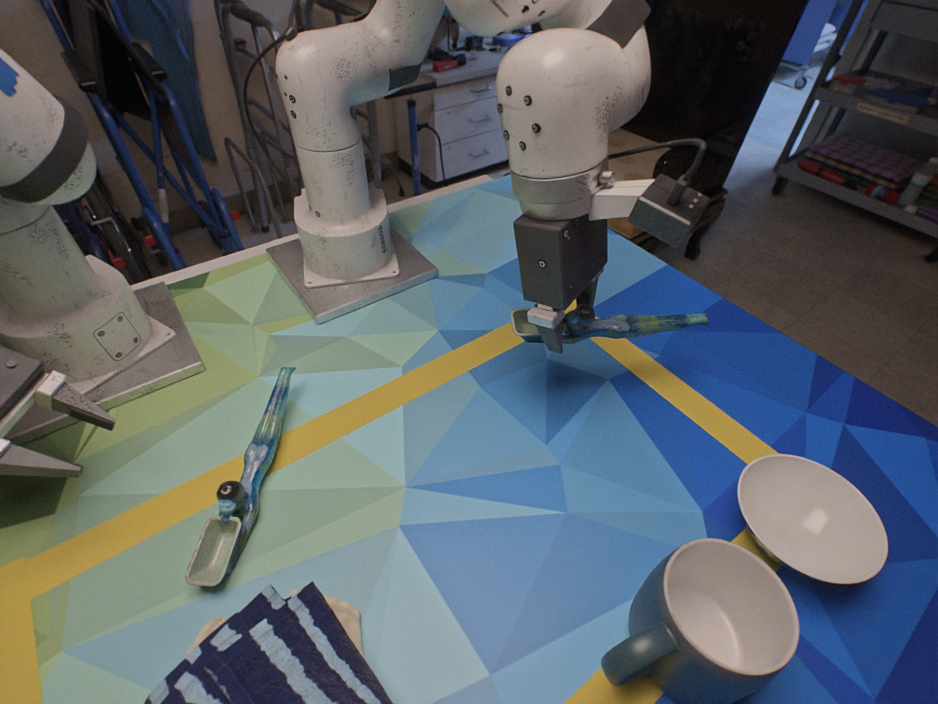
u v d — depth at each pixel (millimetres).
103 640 380
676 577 402
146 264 1609
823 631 398
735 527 458
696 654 304
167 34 1719
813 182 2344
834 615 407
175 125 1447
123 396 534
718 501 477
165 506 458
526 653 381
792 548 431
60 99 379
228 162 2122
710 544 354
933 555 444
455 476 488
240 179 2024
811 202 2518
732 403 564
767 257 2153
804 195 2570
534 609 404
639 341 633
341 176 593
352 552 433
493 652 381
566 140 342
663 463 505
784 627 326
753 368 604
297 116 542
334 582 414
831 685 372
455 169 2431
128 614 393
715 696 321
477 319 654
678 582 409
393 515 458
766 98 3629
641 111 2048
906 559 441
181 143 1505
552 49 318
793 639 308
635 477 493
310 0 1665
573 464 502
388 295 680
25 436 496
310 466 492
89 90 1264
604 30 340
